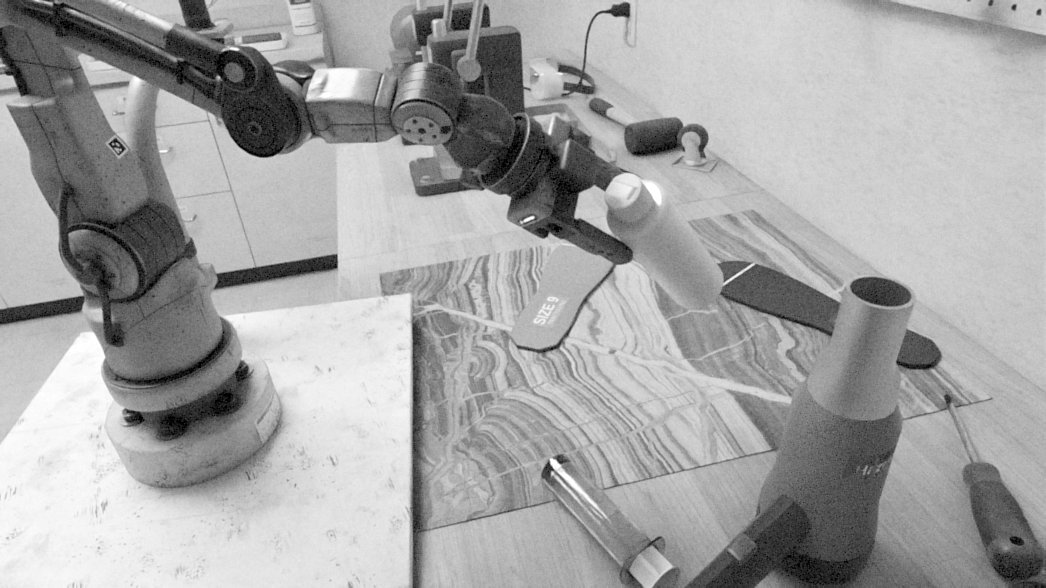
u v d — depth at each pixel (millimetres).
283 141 408
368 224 1057
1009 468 574
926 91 737
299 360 714
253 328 772
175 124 2258
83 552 523
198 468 567
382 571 492
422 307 844
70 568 512
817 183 952
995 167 670
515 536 549
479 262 930
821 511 452
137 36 407
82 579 503
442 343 777
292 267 2699
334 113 415
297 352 727
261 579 493
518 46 1069
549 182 448
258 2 2534
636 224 476
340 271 937
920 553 512
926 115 743
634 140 1201
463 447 635
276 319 784
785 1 951
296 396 665
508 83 1100
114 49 408
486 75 1106
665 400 672
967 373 678
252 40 2203
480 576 520
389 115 414
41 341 2429
